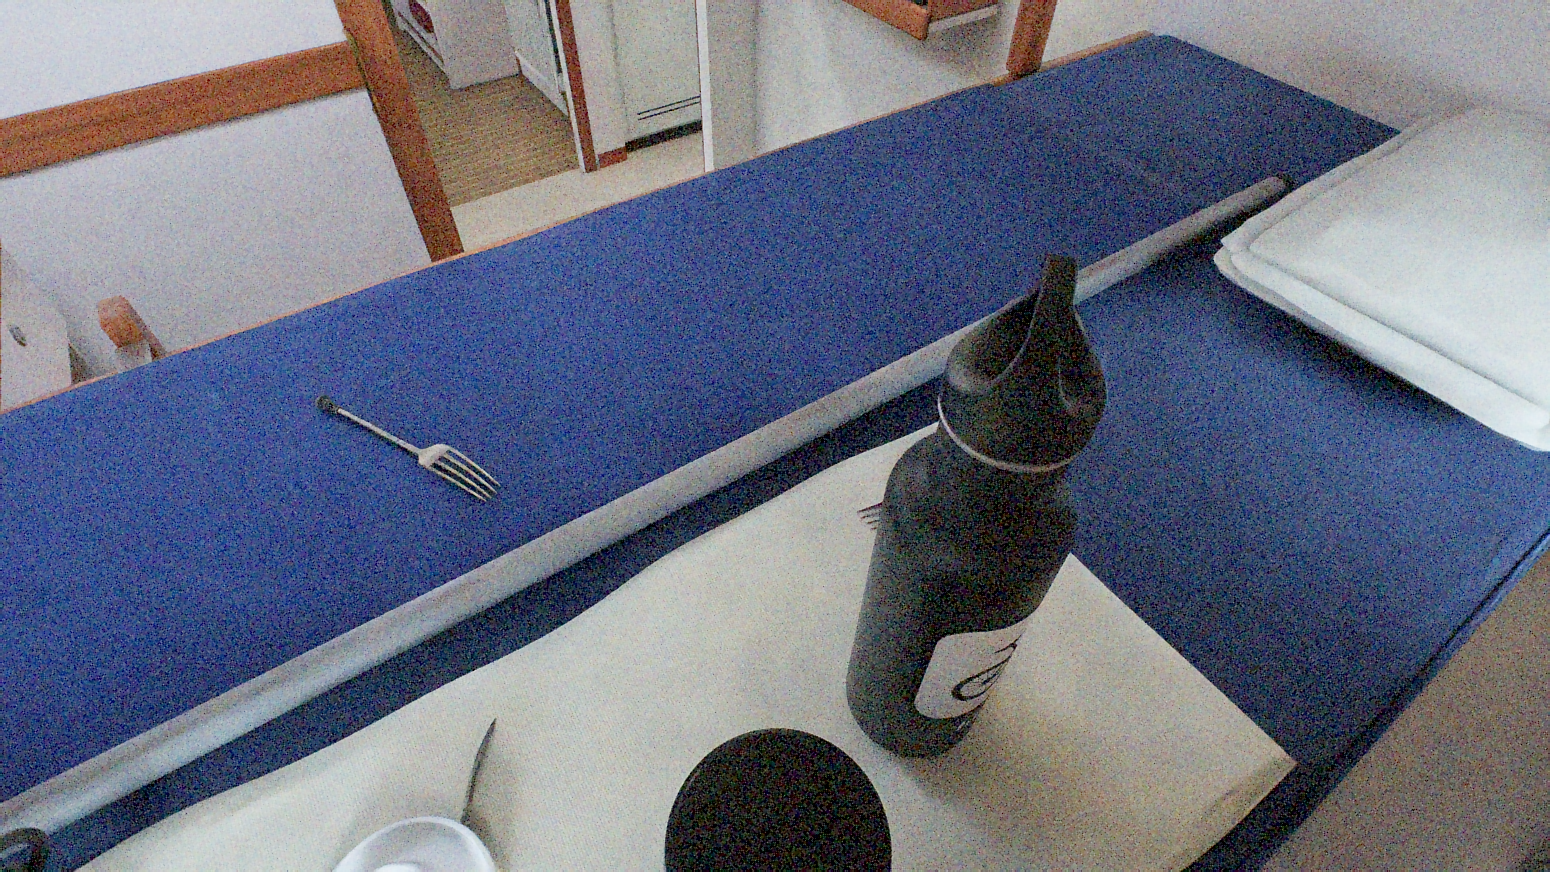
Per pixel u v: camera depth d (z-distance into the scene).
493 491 0.521
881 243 0.724
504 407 0.577
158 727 0.391
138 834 0.378
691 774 0.298
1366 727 0.433
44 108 1.316
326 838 0.379
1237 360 0.624
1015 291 0.672
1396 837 0.495
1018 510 0.258
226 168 1.534
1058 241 0.728
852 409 0.554
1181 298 0.677
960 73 1.526
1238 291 0.685
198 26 1.367
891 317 0.651
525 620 0.462
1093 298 0.675
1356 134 0.887
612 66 3.029
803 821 0.286
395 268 1.875
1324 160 0.845
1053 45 1.327
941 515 0.272
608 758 0.407
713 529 0.506
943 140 0.855
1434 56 0.865
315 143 1.599
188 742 0.389
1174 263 0.711
